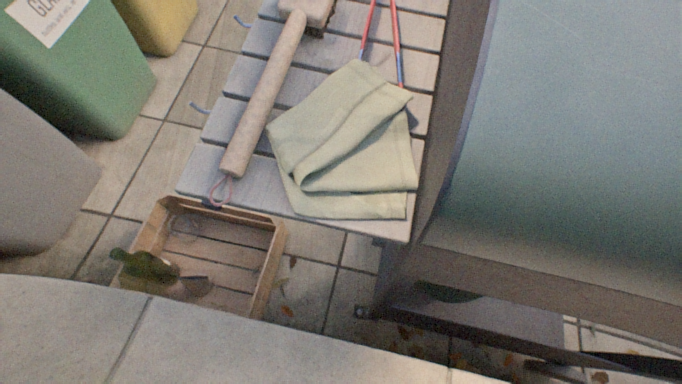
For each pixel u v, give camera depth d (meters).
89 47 1.171
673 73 0.240
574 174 0.259
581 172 0.258
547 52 0.244
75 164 1.216
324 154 0.396
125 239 1.250
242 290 1.189
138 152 1.390
